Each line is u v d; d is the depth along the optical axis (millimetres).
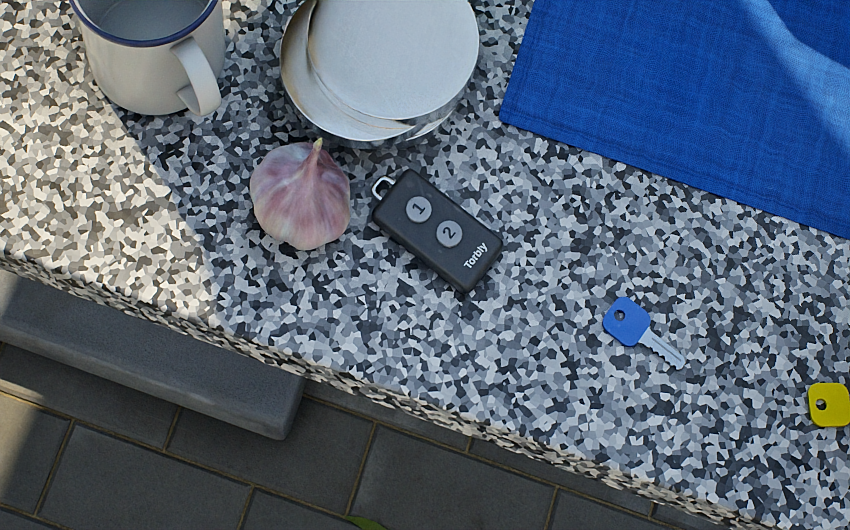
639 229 905
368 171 909
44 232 882
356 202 901
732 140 930
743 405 867
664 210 910
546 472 1627
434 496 1609
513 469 1630
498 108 930
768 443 859
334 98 883
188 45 852
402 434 1634
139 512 1585
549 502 1616
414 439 1632
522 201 907
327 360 862
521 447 868
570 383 866
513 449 874
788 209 914
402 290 881
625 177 917
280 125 917
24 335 1599
